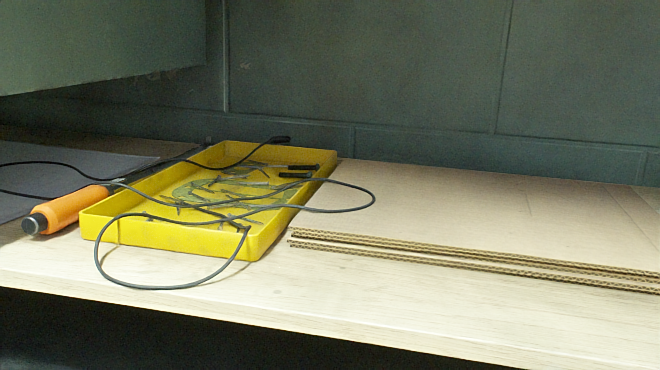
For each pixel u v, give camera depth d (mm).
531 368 442
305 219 619
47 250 571
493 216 657
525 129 985
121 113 1146
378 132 1042
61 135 1077
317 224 605
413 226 612
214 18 1050
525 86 966
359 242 591
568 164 985
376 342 466
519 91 970
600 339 455
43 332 788
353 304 491
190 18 935
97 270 533
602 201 734
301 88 1051
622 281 539
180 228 569
